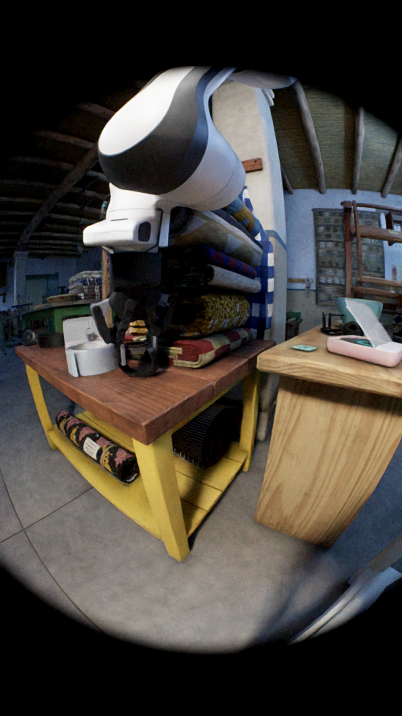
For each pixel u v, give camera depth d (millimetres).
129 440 776
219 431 599
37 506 451
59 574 247
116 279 239
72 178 1617
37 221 2405
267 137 586
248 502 605
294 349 348
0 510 351
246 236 411
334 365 255
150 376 333
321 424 357
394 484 531
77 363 320
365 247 2446
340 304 650
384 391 213
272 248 682
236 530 495
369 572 192
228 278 355
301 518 420
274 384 977
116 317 290
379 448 289
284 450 417
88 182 2183
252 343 611
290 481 422
